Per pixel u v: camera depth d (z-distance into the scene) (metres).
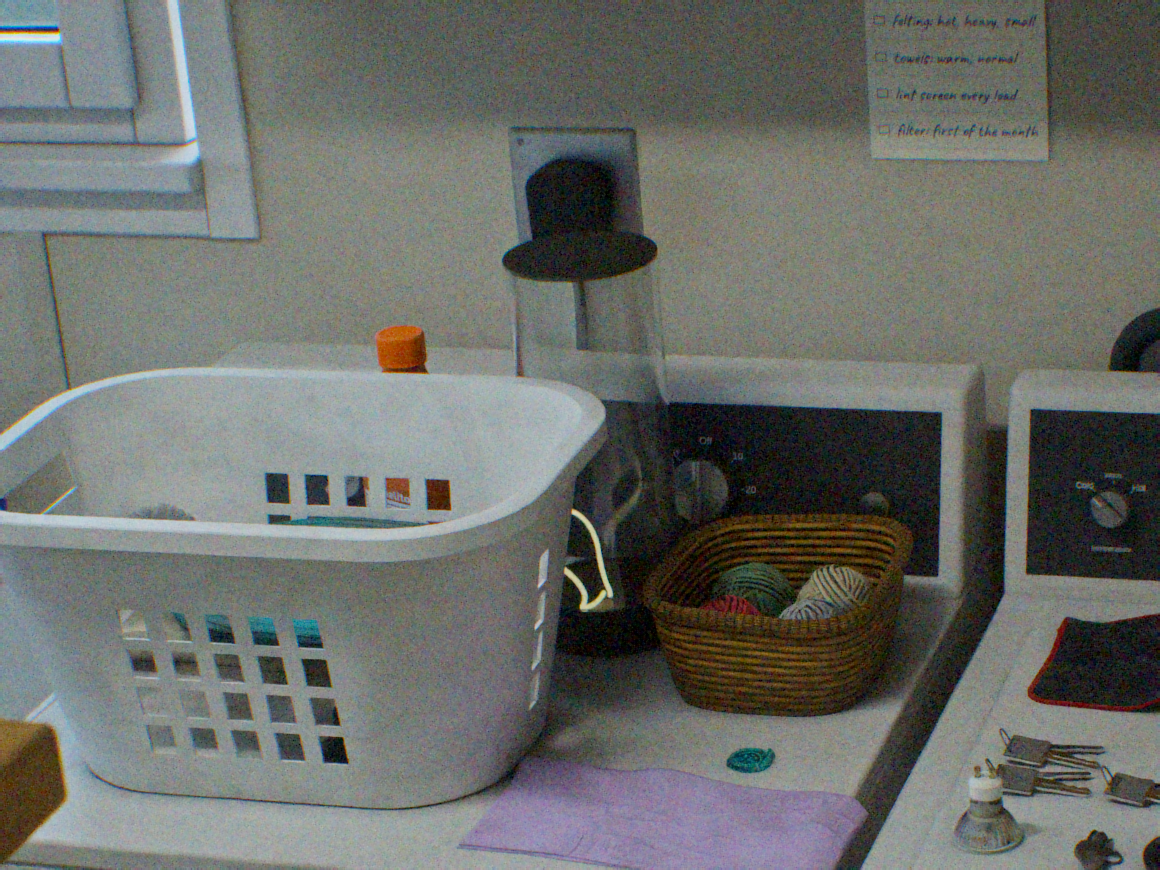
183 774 2.324
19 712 2.940
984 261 2.629
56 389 2.943
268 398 2.465
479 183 2.733
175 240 2.845
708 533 2.517
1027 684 2.353
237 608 2.219
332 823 2.281
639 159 2.681
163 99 2.817
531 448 2.409
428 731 2.252
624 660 2.507
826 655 2.352
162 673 2.272
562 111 2.682
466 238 2.759
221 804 2.321
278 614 2.213
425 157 2.738
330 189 2.778
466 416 2.422
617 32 2.638
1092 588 2.550
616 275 2.384
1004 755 2.232
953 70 2.566
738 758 2.323
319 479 2.719
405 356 2.494
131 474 2.484
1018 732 2.280
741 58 2.616
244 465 2.486
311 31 2.719
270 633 2.257
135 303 2.885
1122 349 2.586
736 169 2.659
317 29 2.716
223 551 2.169
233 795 2.323
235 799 2.327
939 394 2.547
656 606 2.372
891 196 2.629
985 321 2.652
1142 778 2.200
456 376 2.430
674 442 2.618
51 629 2.281
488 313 2.784
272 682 2.324
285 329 2.851
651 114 2.660
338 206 2.782
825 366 2.619
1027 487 2.552
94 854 2.279
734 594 2.467
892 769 2.373
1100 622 2.447
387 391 2.435
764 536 2.530
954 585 2.569
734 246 2.689
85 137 2.856
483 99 2.699
